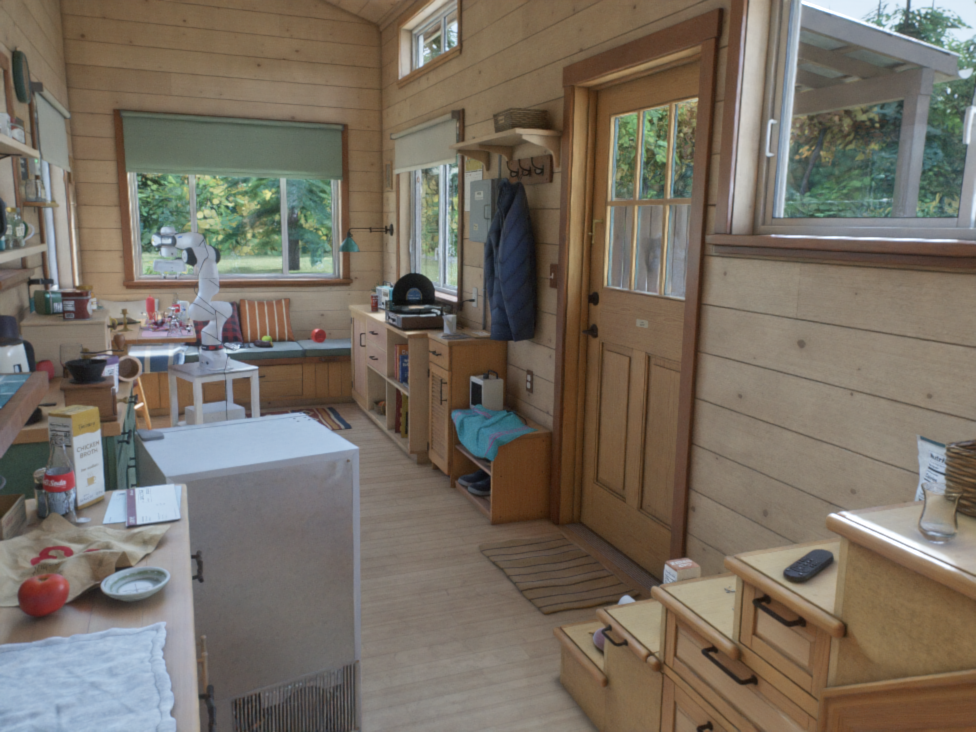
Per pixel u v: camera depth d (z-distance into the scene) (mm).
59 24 5537
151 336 4634
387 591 3120
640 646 2034
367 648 2706
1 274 3254
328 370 6145
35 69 4351
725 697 1754
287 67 6245
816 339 2235
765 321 2422
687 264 2744
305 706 2128
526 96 3938
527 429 3854
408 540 3617
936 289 1881
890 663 1329
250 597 1985
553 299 3767
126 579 1243
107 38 5773
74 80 5743
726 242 2513
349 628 2150
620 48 3074
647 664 1989
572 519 3844
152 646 1058
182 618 1148
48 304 2840
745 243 2430
